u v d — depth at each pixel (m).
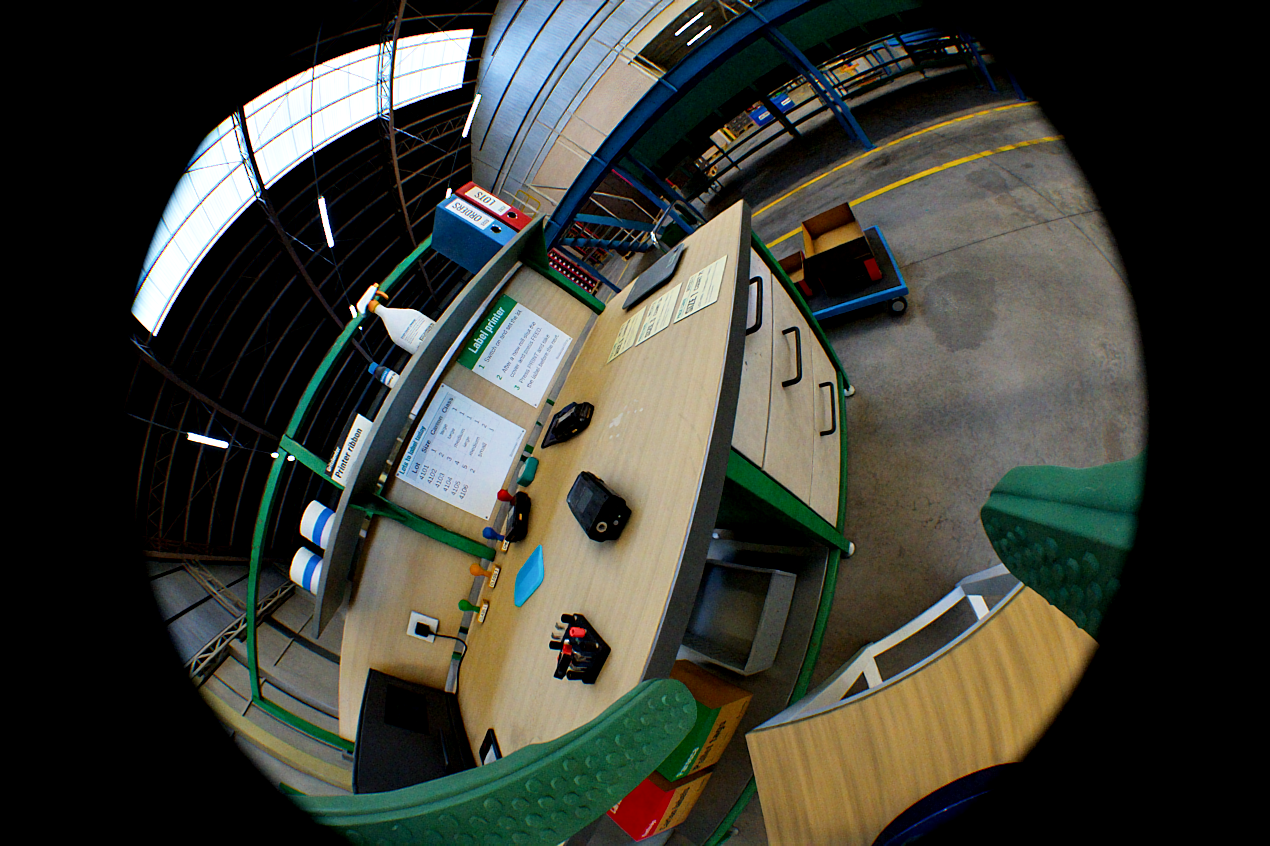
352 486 0.389
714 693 0.569
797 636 0.607
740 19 0.644
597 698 0.220
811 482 0.603
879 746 0.075
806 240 1.110
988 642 0.061
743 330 0.400
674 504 0.301
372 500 0.531
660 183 3.085
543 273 0.979
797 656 0.568
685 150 2.803
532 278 0.958
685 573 0.255
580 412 0.602
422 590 0.581
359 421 0.457
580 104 6.714
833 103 1.446
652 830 0.259
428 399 0.698
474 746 0.304
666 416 0.395
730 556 0.945
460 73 4.229
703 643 0.759
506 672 0.373
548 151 8.837
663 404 0.416
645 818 0.288
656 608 0.243
